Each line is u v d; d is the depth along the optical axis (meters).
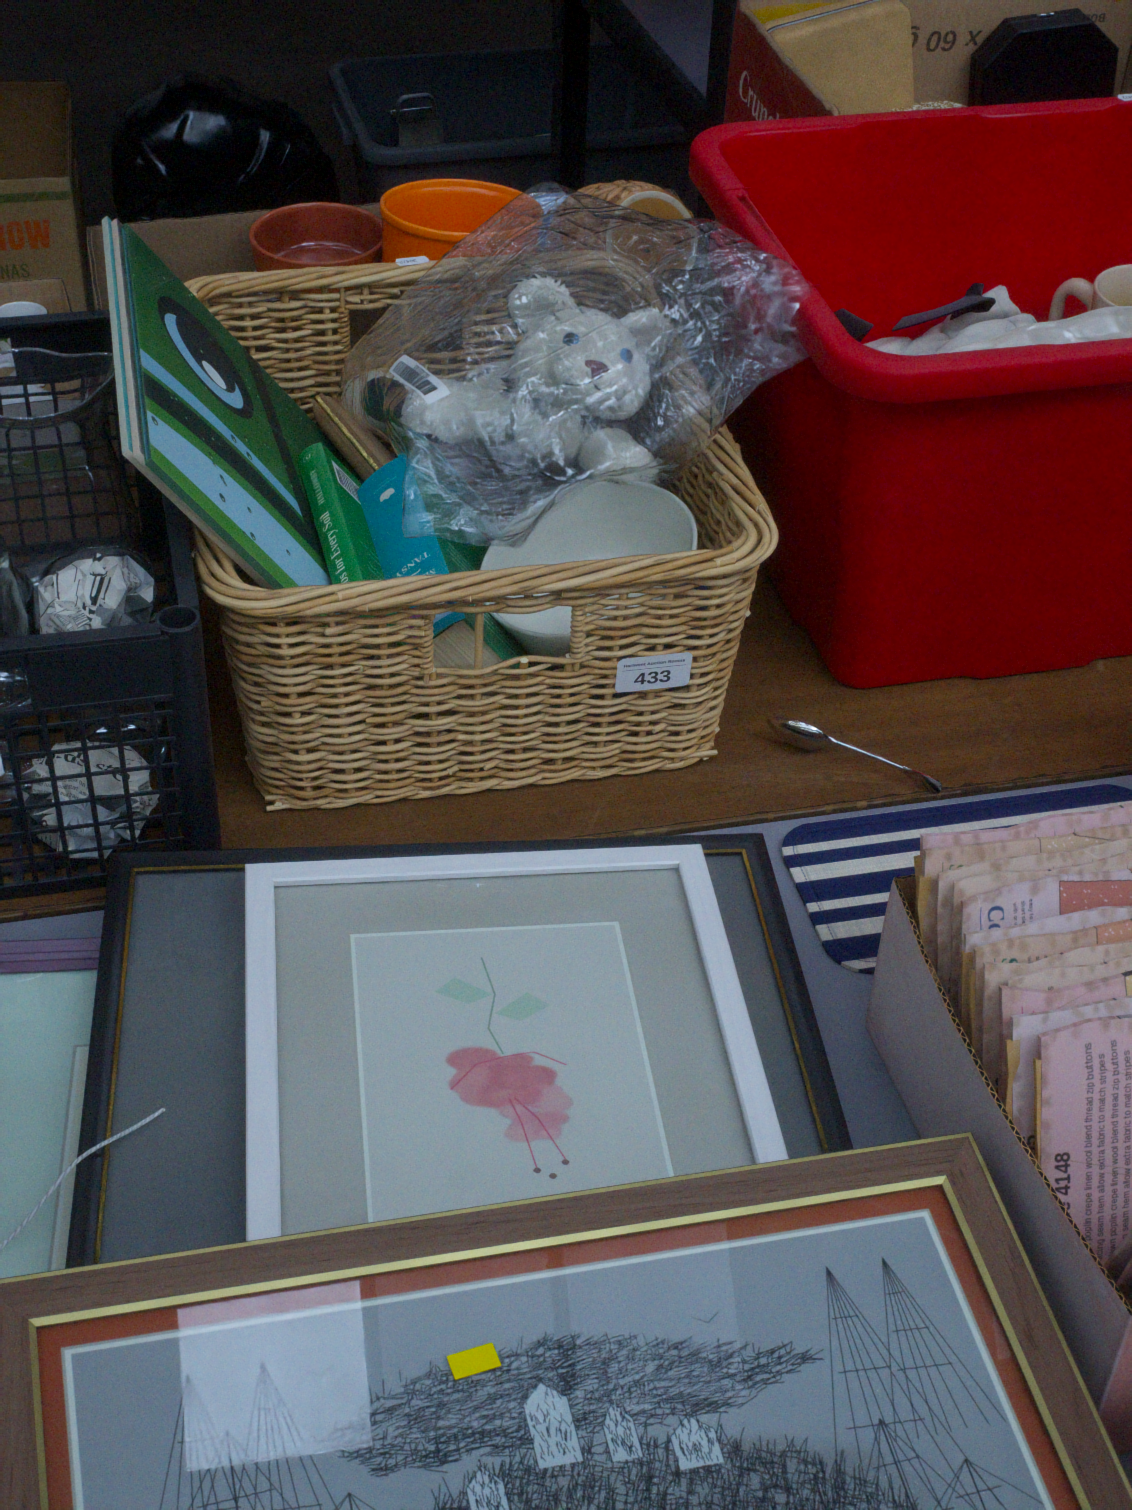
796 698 1.477
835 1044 1.221
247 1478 0.875
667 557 1.276
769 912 1.251
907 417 1.309
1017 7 1.862
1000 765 1.426
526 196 1.738
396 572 1.366
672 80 2.440
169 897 1.241
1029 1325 0.961
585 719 1.356
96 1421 0.887
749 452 1.562
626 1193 0.991
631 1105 1.100
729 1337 0.948
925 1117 1.150
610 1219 0.979
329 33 4.296
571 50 2.903
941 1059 1.102
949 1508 0.899
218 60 4.163
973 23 1.862
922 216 1.608
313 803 1.356
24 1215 1.071
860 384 1.271
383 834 1.350
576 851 1.256
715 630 1.321
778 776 1.409
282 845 1.338
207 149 3.213
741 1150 1.078
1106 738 1.453
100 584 1.292
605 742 1.383
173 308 1.407
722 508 1.378
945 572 1.415
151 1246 1.030
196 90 3.210
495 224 1.769
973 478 1.359
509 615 1.407
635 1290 0.960
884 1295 0.972
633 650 1.319
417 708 1.317
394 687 1.306
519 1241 0.965
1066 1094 1.039
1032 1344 0.954
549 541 1.440
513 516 1.627
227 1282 0.934
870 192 1.586
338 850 1.274
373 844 1.342
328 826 1.354
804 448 1.432
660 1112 1.097
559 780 1.388
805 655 1.517
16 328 1.466
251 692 1.292
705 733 1.398
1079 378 1.291
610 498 1.428
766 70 1.723
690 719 1.373
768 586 1.583
